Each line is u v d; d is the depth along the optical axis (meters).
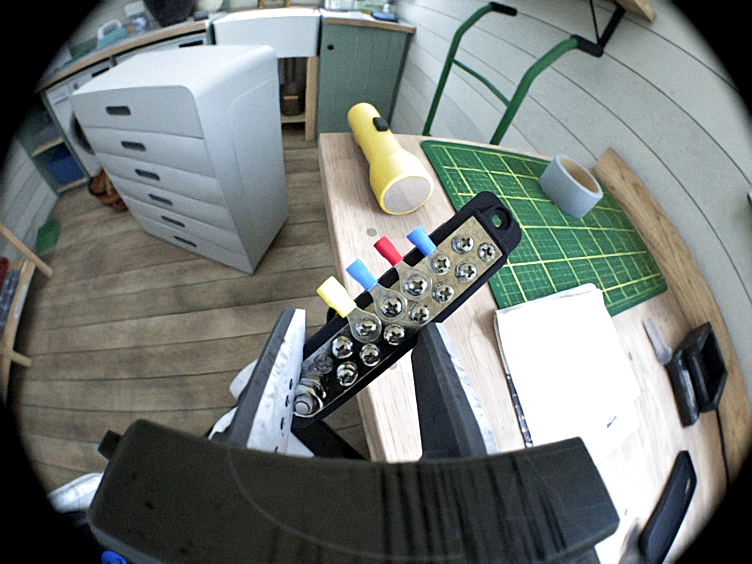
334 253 0.252
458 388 0.070
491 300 0.228
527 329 0.205
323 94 1.373
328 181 0.263
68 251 0.928
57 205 1.034
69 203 1.071
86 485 0.098
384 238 0.093
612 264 0.301
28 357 0.582
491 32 0.641
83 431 0.583
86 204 1.106
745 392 0.165
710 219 0.247
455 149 0.342
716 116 0.177
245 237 0.945
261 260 1.196
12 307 0.510
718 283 0.244
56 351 0.680
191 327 0.967
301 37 1.047
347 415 0.945
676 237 0.314
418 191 0.233
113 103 0.432
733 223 0.202
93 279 0.917
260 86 0.633
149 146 0.576
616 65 0.330
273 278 1.164
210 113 0.505
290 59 1.512
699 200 0.262
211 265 1.127
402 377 0.181
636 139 0.359
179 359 0.889
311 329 1.087
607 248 0.317
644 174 0.365
